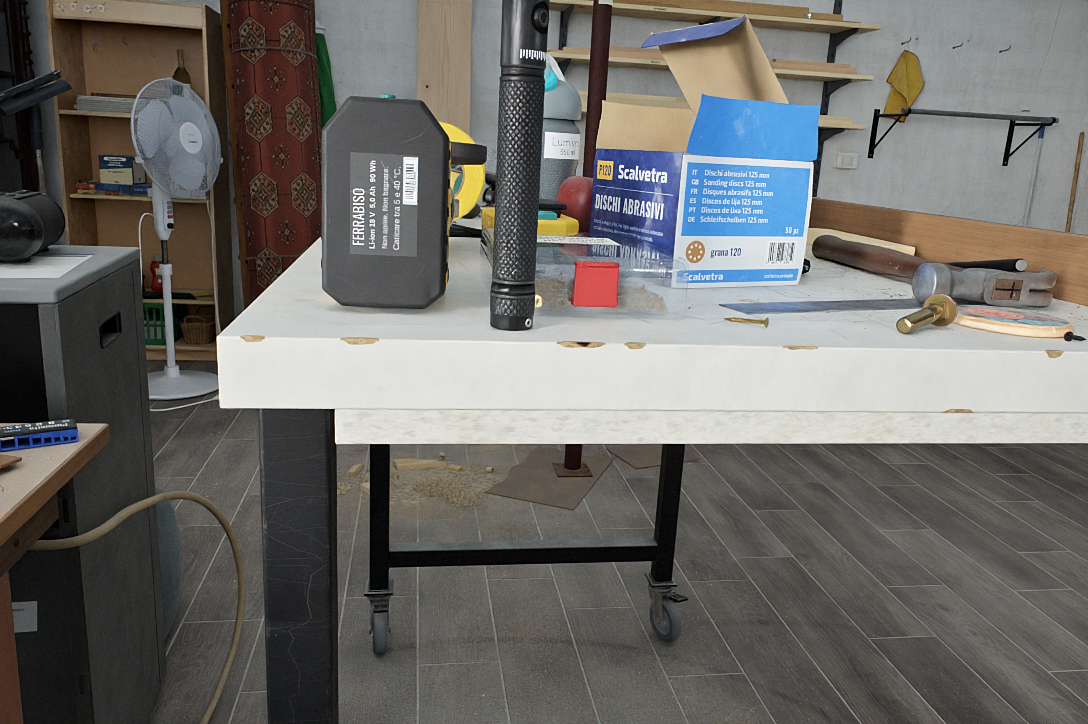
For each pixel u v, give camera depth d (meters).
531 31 0.442
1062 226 4.817
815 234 1.083
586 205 0.803
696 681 1.739
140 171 3.907
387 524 1.727
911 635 1.956
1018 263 0.662
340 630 1.850
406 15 4.014
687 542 2.365
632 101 4.089
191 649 1.754
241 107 3.506
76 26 3.753
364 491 2.583
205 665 1.704
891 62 4.427
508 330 0.484
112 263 1.246
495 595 2.029
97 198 3.725
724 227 0.675
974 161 4.636
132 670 1.353
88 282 1.133
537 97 0.454
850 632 1.954
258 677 1.675
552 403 0.469
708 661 1.811
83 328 1.112
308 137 3.588
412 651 1.788
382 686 1.668
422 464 2.796
